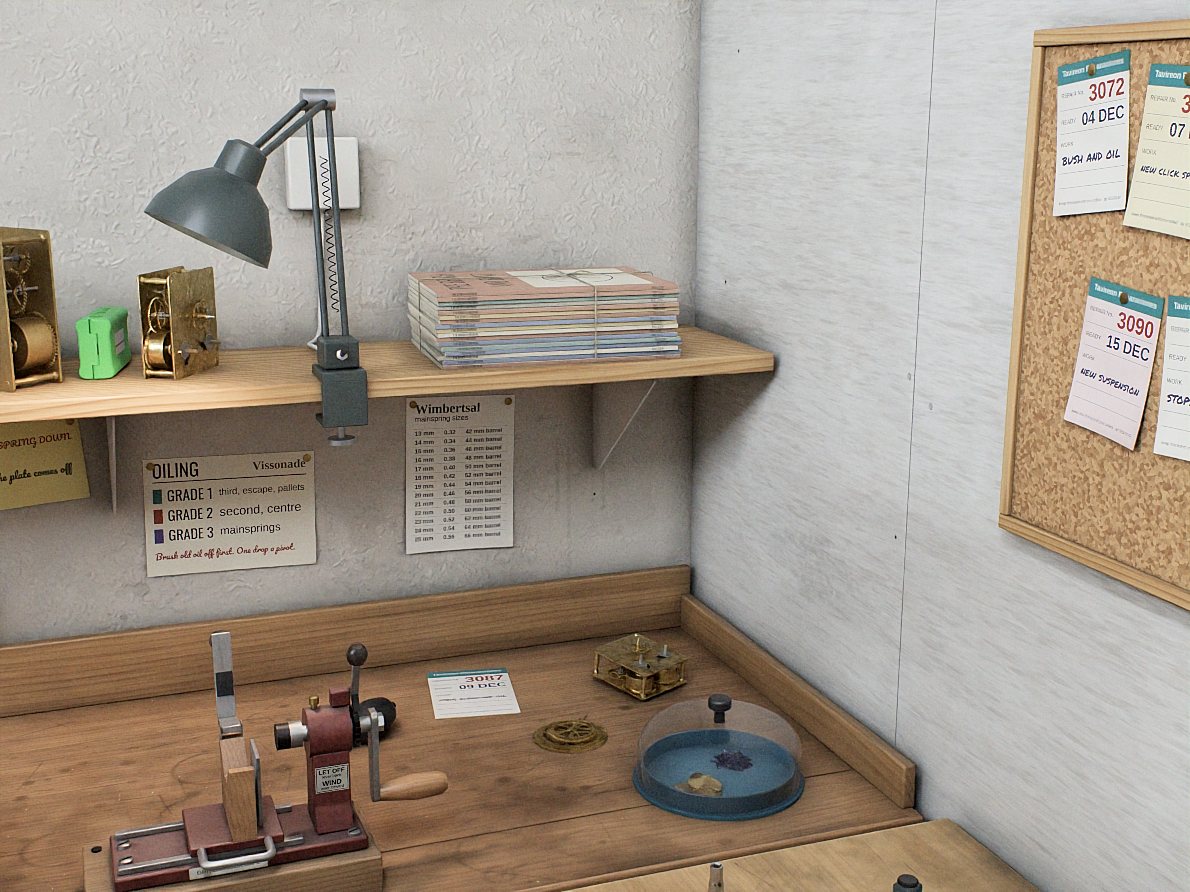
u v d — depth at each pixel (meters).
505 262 1.907
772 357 1.780
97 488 1.791
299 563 1.896
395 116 1.817
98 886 1.331
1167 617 1.194
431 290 1.681
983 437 1.410
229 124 1.751
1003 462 1.355
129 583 1.830
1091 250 1.226
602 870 1.433
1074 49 1.227
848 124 1.597
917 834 1.465
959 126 1.407
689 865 1.454
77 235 1.720
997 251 1.366
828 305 1.669
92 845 1.404
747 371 1.773
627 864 1.445
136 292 1.756
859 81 1.570
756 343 1.848
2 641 1.792
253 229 1.358
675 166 1.960
